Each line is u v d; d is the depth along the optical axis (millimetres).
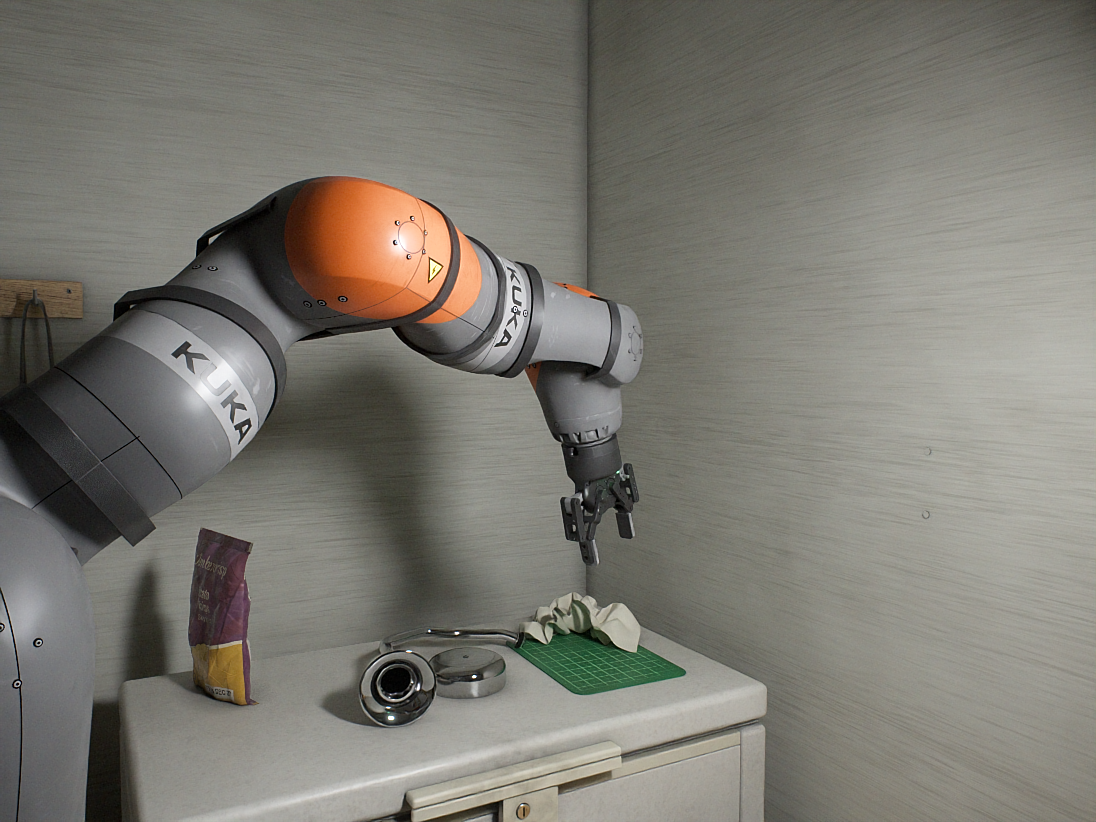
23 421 575
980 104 1128
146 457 604
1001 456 1115
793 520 1444
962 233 1156
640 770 1301
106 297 1532
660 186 1747
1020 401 1091
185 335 623
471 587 1901
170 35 1562
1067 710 1048
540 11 1917
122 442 595
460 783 1133
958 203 1160
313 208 712
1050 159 1049
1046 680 1070
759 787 1419
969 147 1144
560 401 1075
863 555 1316
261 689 1391
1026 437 1085
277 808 1039
